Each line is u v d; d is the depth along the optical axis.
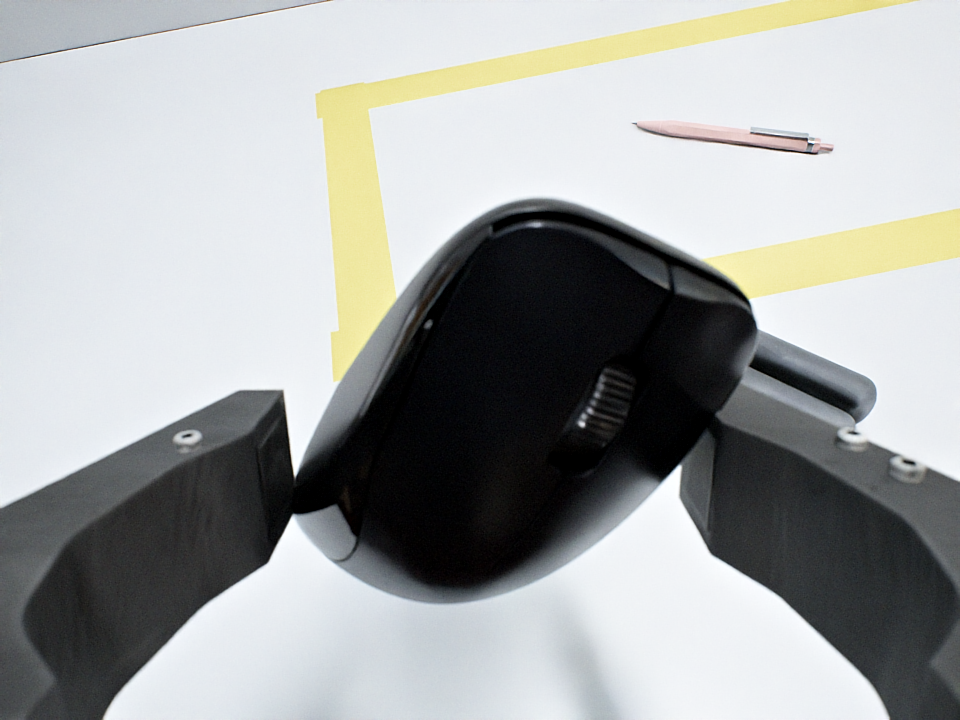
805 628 0.297
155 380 0.413
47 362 0.430
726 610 0.304
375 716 0.292
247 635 0.318
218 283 0.457
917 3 0.576
